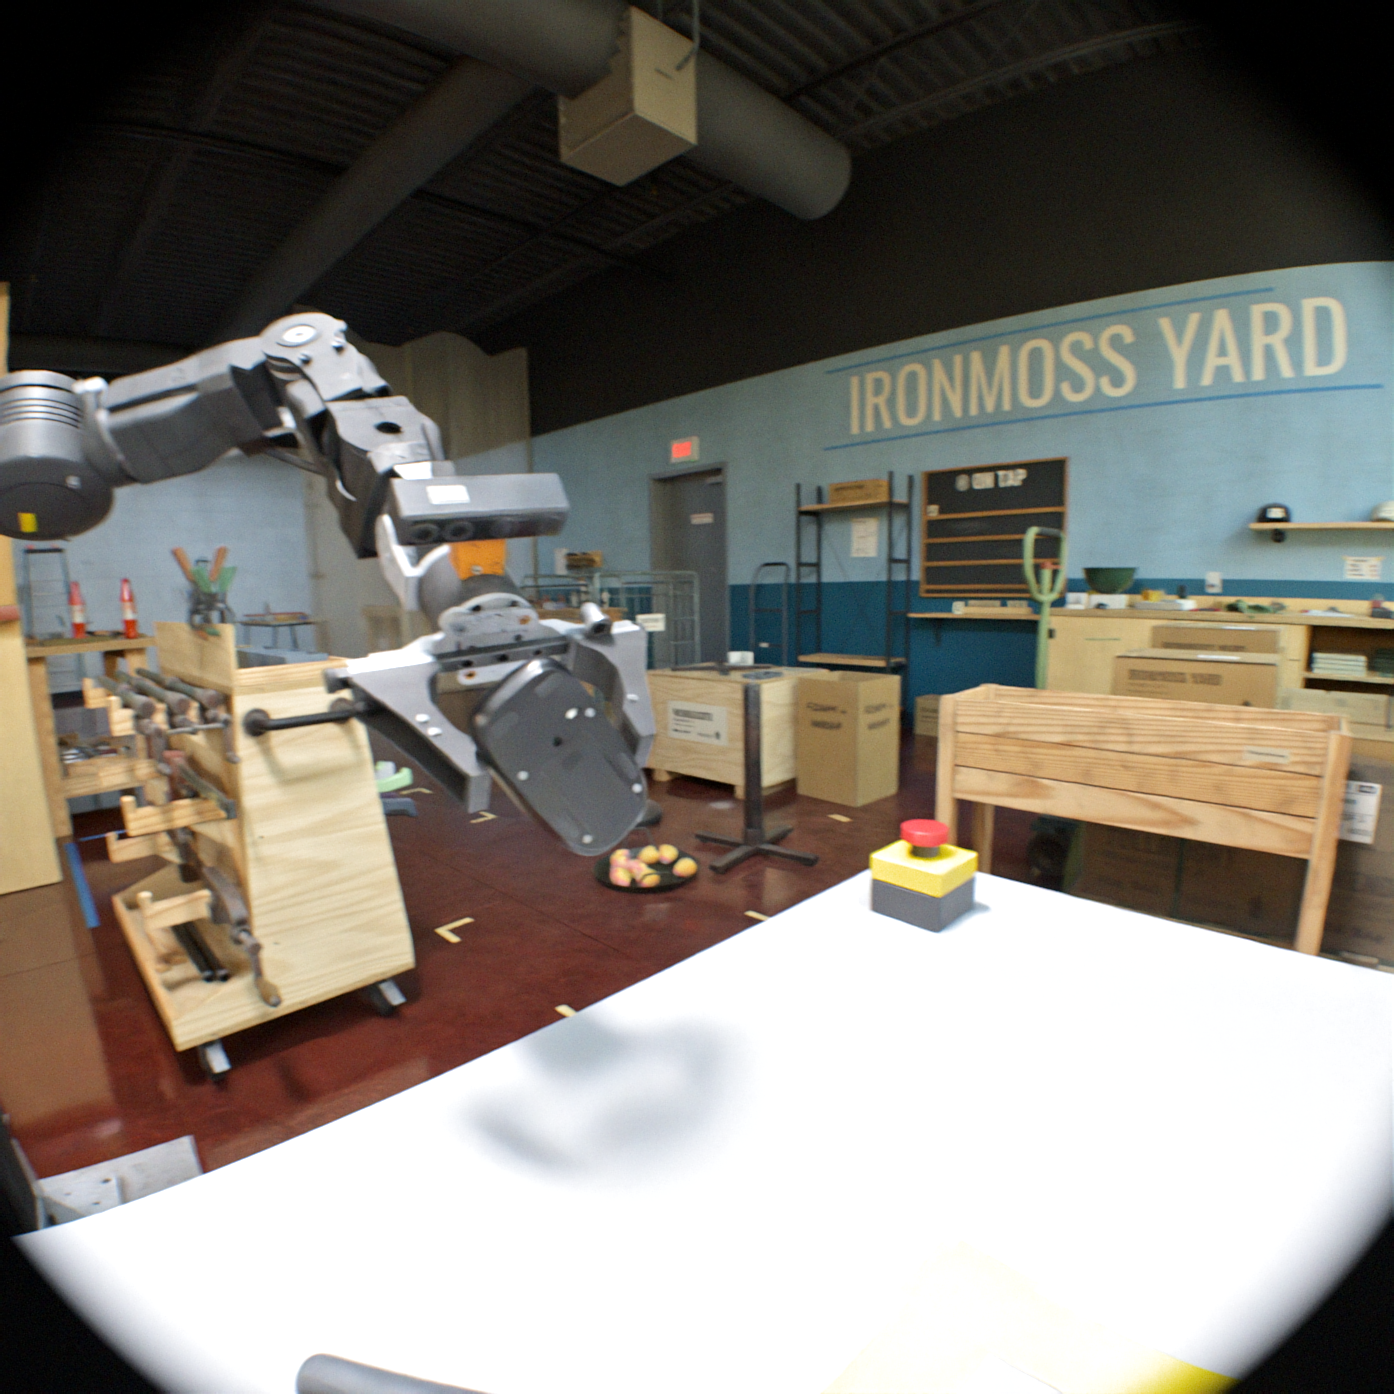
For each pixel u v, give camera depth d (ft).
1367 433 11.028
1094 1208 1.064
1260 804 4.853
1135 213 12.969
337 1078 5.232
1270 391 11.990
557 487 1.310
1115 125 12.840
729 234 19.740
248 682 4.985
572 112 9.902
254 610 32.012
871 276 17.070
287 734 5.212
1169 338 13.003
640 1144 1.267
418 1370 0.834
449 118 10.361
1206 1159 1.133
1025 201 14.355
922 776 13.406
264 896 5.185
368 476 1.478
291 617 28.028
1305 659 11.400
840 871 9.071
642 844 10.178
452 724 19.734
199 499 29.846
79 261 18.685
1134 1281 0.920
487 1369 0.843
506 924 7.818
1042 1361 0.819
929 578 17.154
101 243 17.925
